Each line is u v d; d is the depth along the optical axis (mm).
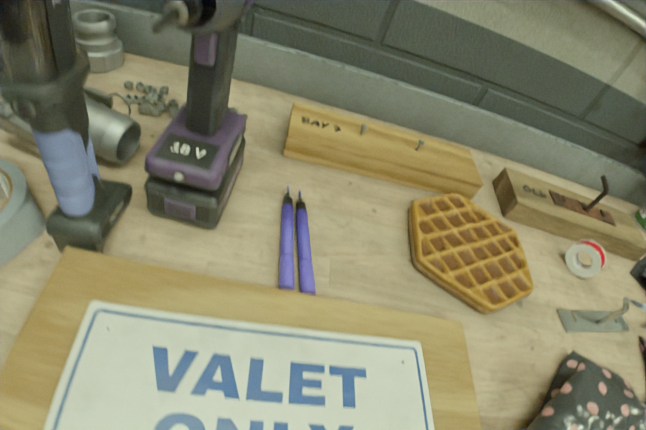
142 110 465
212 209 355
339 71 568
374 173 512
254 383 277
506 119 613
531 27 502
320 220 437
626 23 454
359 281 394
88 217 303
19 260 301
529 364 383
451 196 516
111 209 327
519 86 577
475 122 619
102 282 295
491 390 351
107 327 271
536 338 410
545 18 489
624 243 552
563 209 545
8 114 337
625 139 629
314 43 553
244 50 551
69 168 256
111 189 347
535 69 551
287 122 550
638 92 554
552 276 491
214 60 299
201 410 254
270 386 279
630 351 439
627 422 295
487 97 599
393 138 533
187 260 353
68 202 280
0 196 332
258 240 392
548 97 586
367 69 580
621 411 298
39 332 254
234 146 358
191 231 376
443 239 450
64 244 308
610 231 549
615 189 704
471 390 324
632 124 603
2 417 209
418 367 324
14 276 291
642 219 666
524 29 506
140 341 272
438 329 359
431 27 520
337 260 404
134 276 307
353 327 335
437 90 598
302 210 420
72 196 277
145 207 379
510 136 634
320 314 334
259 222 409
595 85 558
